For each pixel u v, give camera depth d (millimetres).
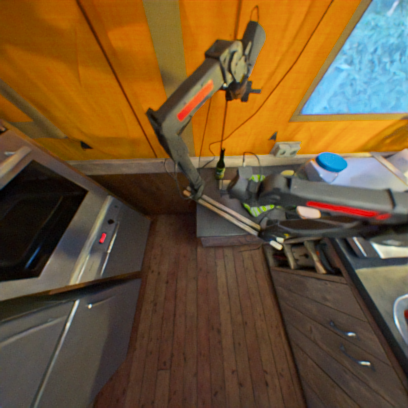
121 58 412
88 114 563
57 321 487
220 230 589
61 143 688
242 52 262
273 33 381
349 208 212
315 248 705
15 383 401
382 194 197
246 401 858
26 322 431
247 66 282
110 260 822
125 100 519
